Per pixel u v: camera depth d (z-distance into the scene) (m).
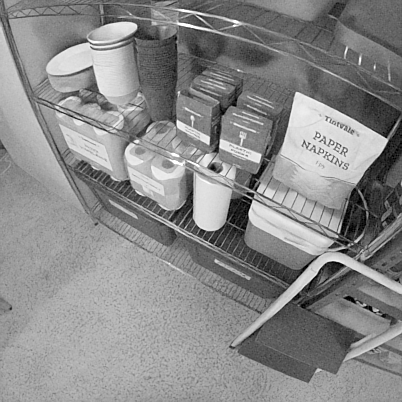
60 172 1.311
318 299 0.896
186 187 1.084
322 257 0.635
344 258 0.600
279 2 0.336
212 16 0.341
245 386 1.260
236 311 1.478
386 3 0.450
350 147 0.459
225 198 0.850
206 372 1.299
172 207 1.025
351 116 0.816
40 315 1.385
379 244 0.523
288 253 0.860
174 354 1.344
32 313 1.384
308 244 0.752
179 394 1.228
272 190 0.772
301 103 0.468
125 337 1.375
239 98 0.587
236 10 0.721
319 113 0.459
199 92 0.587
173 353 1.347
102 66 0.632
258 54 0.825
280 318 0.980
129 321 1.423
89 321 1.403
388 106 0.700
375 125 0.783
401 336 0.920
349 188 0.537
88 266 1.569
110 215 1.735
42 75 0.878
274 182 0.786
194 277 1.430
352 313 0.991
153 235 1.444
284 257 0.896
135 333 1.391
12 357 1.217
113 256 1.612
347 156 0.473
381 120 0.754
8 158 1.985
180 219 1.143
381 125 0.768
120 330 1.393
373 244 0.542
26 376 1.171
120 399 1.187
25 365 1.207
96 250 1.624
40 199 1.789
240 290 1.541
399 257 0.509
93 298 1.473
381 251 0.571
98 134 0.881
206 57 0.936
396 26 0.372
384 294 0.694
